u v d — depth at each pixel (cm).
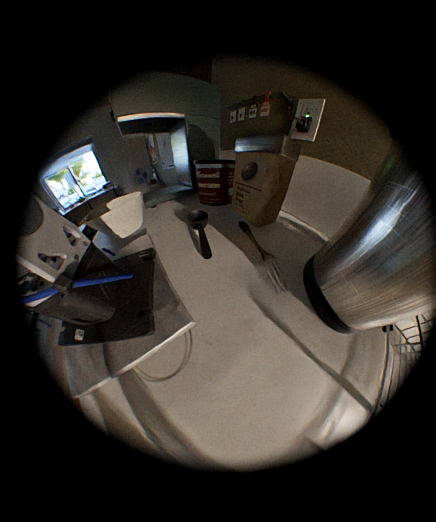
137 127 13.7
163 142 67.6
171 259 16.0
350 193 13.7
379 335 6.8
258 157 13.0
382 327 7.4
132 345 6.6
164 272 12.5
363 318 5.6
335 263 8.7
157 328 8.2
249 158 14.4
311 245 20.5
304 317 10.9
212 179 23.5
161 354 7.7
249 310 11.6
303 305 11.9
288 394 5.5
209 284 13.6
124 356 5.7
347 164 11.4
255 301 12.4
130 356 5.8
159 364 7.0
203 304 11.9
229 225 22.9
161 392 5.2
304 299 12.5
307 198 23.1
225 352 8.6
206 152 27.2
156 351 7.6
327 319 9.5
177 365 7.3
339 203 17.0
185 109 12.9
